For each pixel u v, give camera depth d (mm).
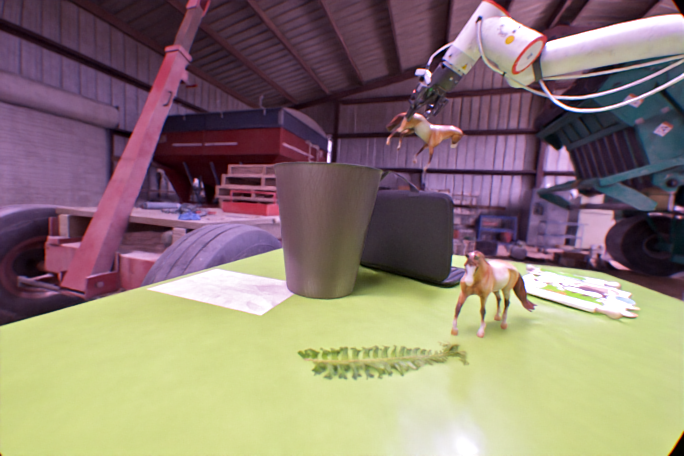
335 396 295
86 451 219
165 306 500
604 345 464
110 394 280
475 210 9469
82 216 1713
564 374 369
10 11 4930
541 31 8622
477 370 362
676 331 548
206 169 6088
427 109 825
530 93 8947
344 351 373
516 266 1114
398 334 449
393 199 765
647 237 4900
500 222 8741
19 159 5087
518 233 9243
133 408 264
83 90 6081
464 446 245
